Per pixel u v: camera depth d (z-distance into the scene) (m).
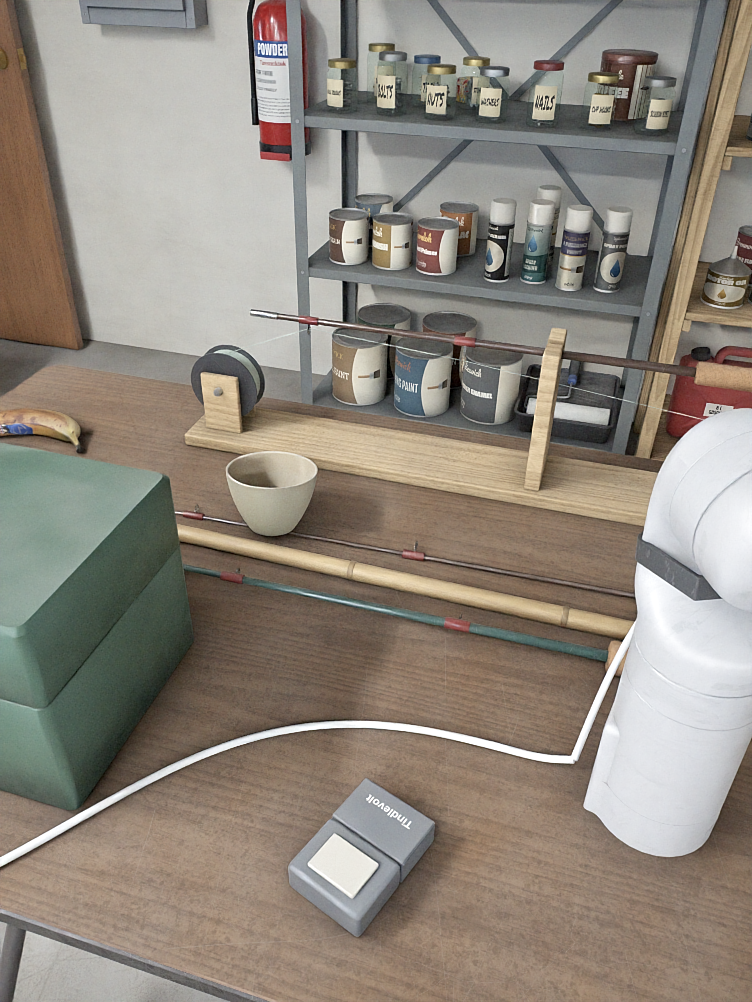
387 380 2.615
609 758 0.597
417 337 0.946
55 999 1.209
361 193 2.516
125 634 0.648
